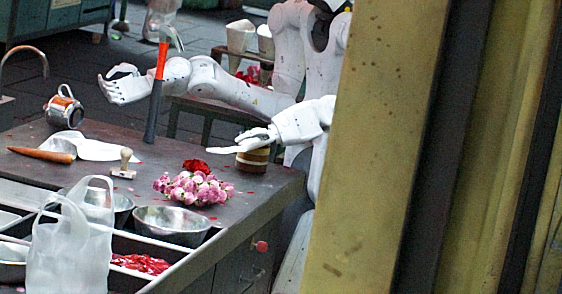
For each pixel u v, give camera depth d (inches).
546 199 186.80
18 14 357.74
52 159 139.46
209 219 130.15
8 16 356.16
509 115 79.44
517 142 186.56
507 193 188.11
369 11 79.48
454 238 80.41
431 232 80.55
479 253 81.31
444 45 77.84
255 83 223.21
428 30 78.75
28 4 362.16
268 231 146.24
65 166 139.09
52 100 152.50
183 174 136.41
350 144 81.12
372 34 79.66
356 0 79.71
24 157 139.62
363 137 80.84
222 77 158.96
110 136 154.15
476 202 79.70
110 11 418.52
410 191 79.01
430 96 77.77
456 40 78.26
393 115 80.14
